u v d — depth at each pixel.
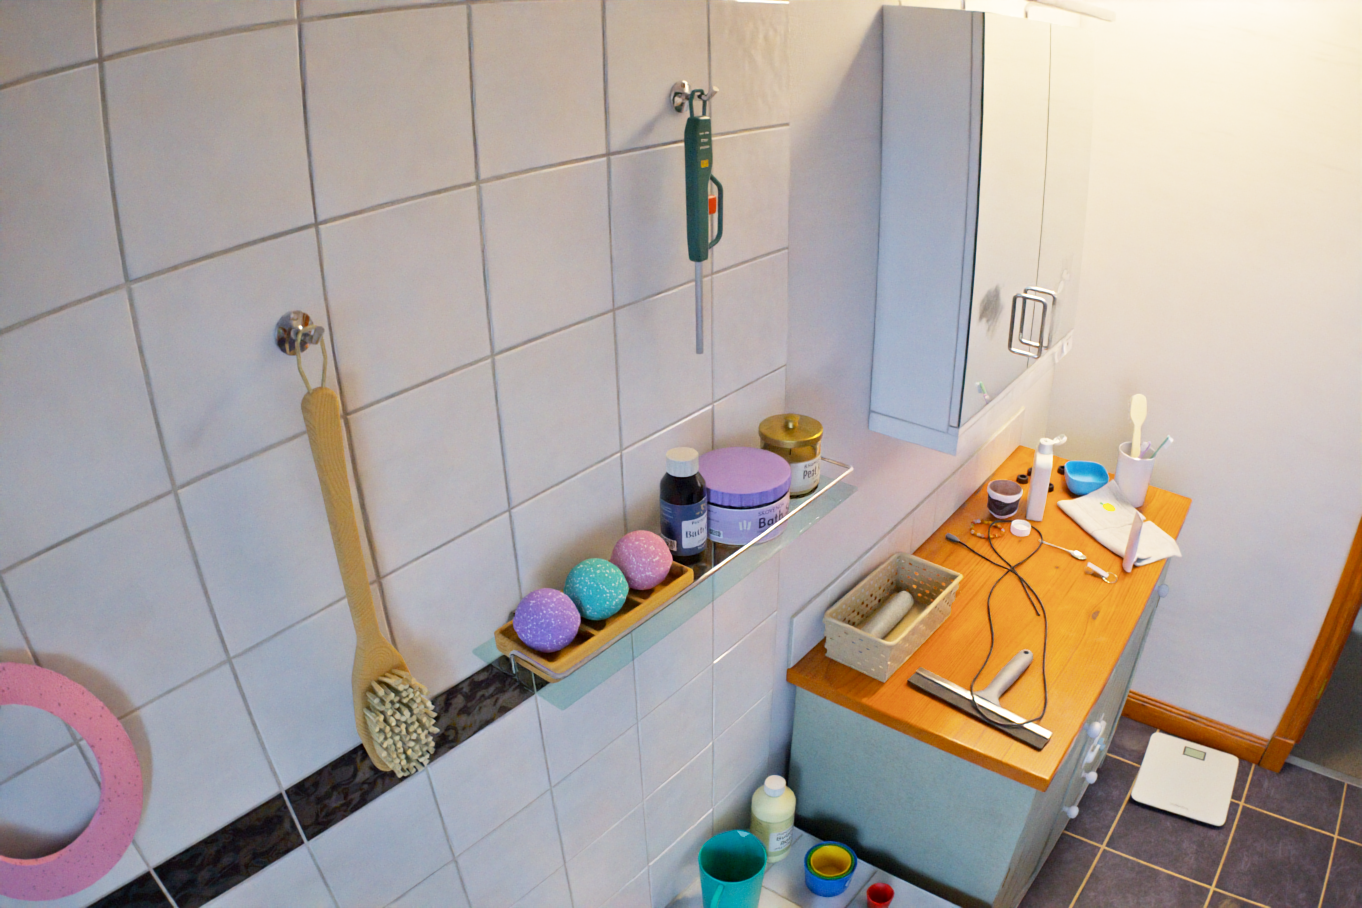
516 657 0.830
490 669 0.887
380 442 0.714
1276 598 1.994
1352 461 1.748
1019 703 1.325
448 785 0.881
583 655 0.826
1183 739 2.285
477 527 0.827
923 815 1.360
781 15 0.956
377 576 0.749
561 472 0.893
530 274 0.791
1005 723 1.272
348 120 0.605
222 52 0.509
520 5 0.689
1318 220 1.630
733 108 0.940
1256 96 1.624
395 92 0.628
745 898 1.283
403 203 0.668
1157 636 2.277
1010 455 2.072
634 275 0.895
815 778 1.495
